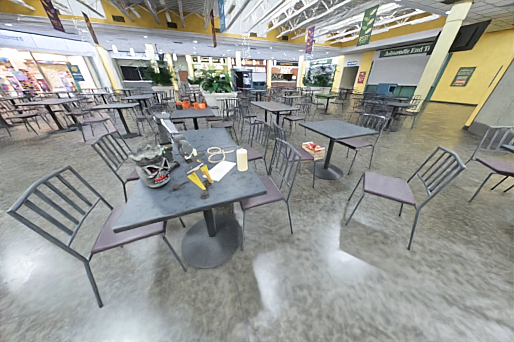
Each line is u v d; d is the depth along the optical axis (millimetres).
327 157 2455
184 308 1036
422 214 1781
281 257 1331
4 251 1369
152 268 1249
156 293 1106
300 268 1256
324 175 2430
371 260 1321
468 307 1062
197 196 897
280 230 1566
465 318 1014
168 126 927
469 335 947
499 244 1473
